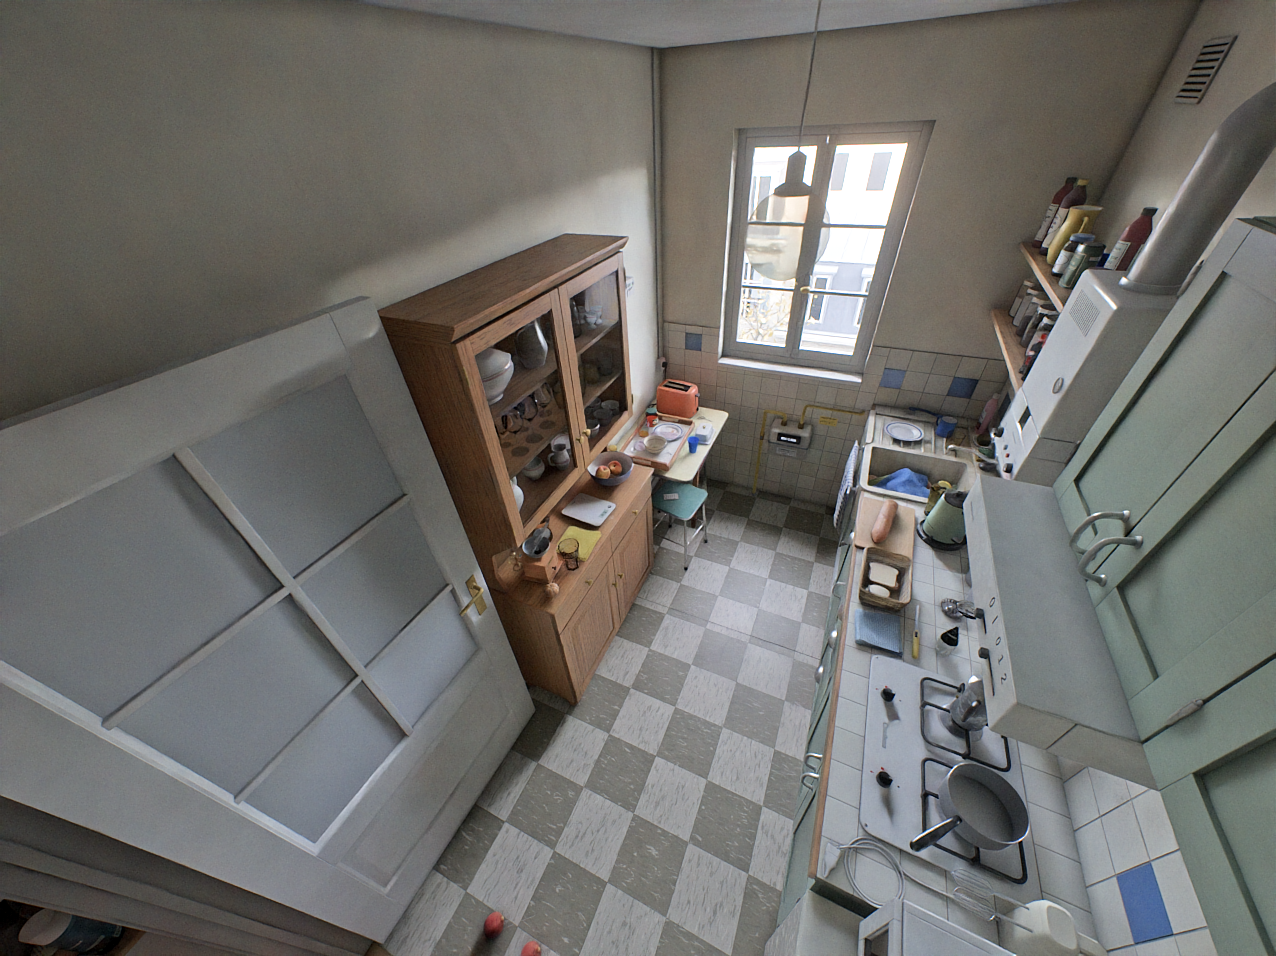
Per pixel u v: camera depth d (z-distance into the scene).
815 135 2.329
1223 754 0.535
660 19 1.492
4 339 0.732
